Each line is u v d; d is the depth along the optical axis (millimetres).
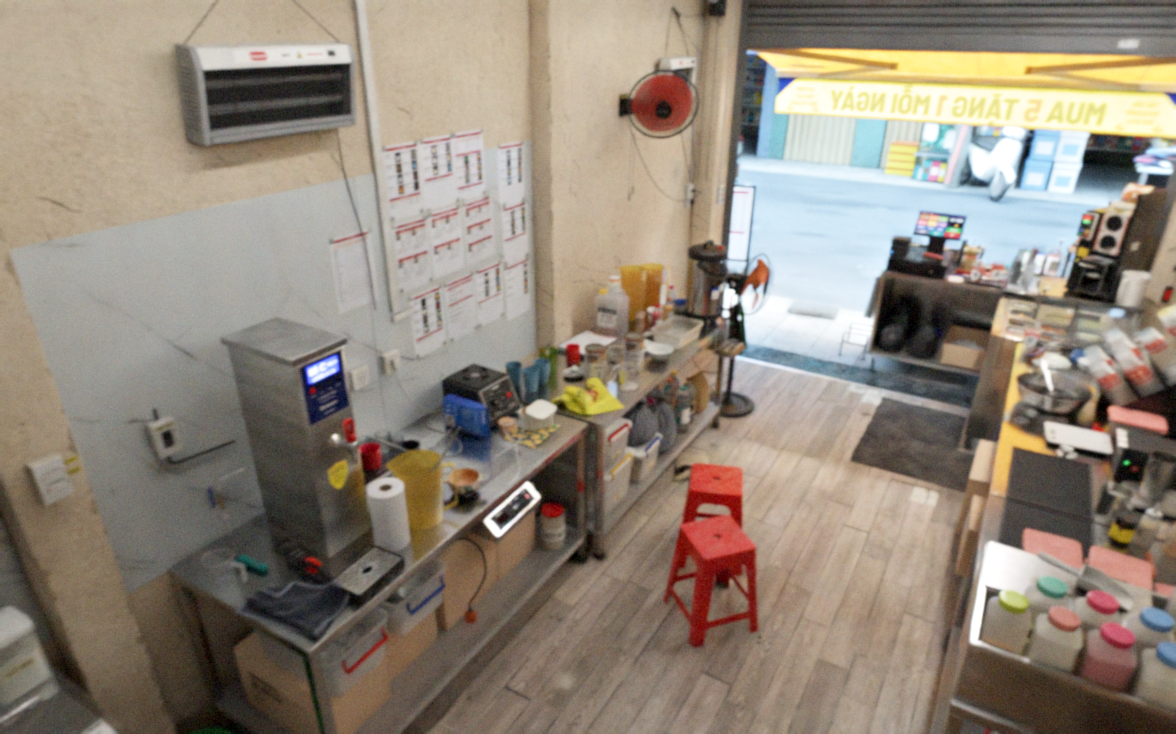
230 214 2420
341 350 2385
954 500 4260
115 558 2231
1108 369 3411
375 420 3233
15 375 1886
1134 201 4258
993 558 2246
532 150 3777
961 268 5475
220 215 2391
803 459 4651
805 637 3301
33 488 1984
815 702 2985
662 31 4683
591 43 4022
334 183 2752
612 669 3130
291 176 2591
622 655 3200
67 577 2117
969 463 4613
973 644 1948
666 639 3284
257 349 2285
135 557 2408
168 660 2609
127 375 2249
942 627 3361
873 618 3409
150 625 2516
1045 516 2795
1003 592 1946
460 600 3121
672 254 5630
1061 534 2689
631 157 4713
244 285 2525
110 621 2261
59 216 1995
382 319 3129
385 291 3107
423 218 3202
